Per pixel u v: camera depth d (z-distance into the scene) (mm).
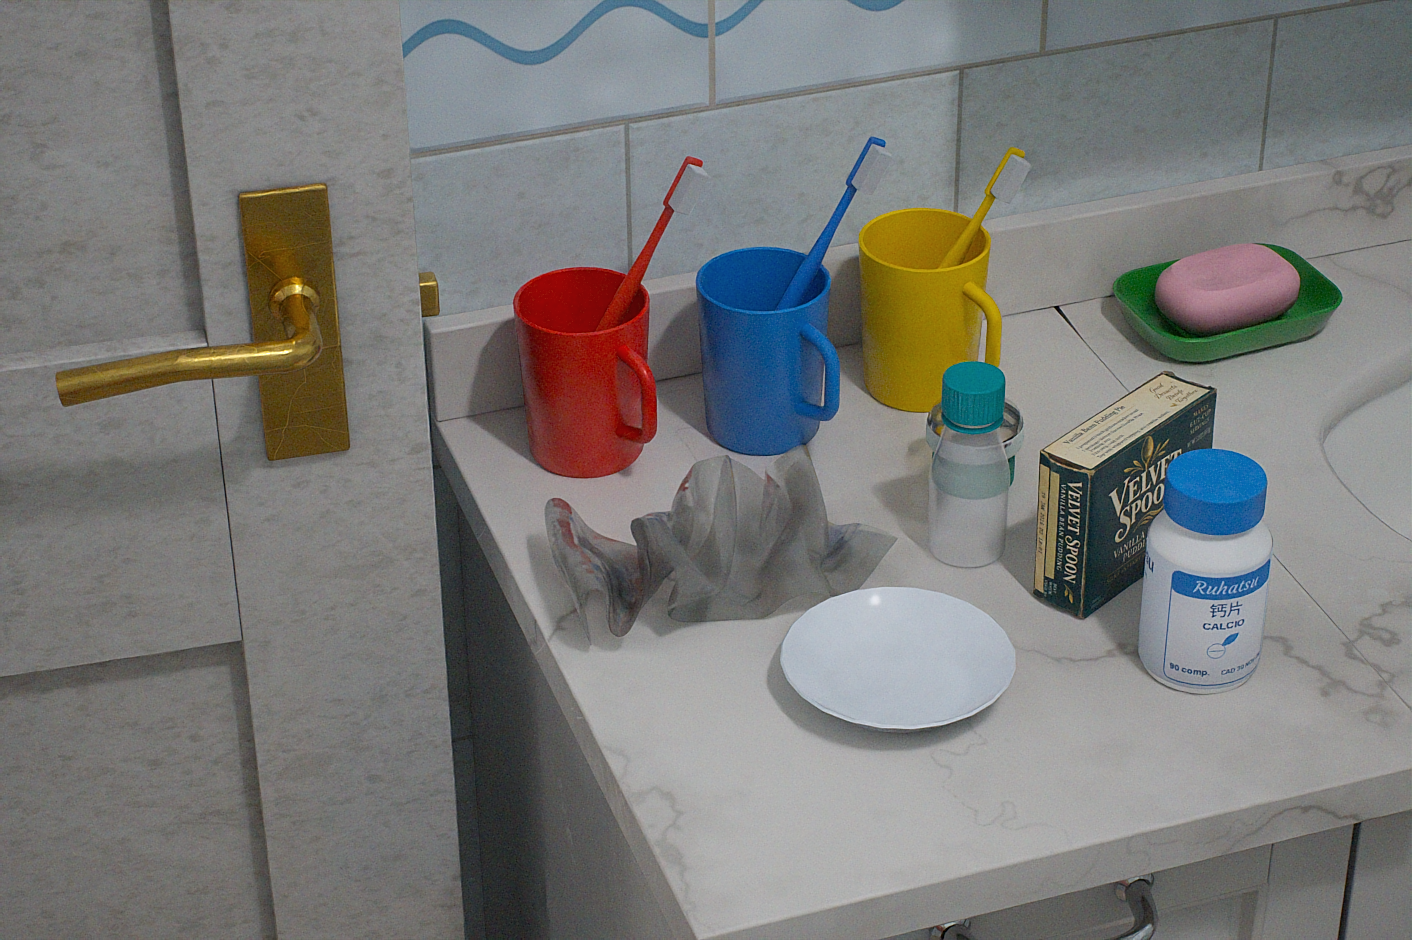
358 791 1618
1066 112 1737
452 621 1782
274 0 1361
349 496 1515
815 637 1490
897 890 1352
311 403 1474
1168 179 1787
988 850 1373
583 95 1625
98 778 1588
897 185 1724
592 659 1498
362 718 1592
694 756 1433
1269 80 1773
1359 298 1793
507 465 1648
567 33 1602
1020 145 1738
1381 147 1828
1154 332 1720
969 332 1669
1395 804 1432
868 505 1612
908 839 1380
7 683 1541
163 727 1580
